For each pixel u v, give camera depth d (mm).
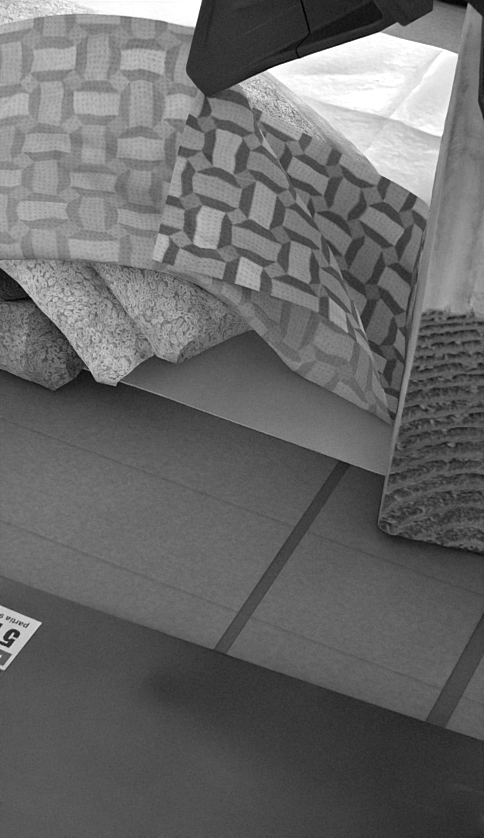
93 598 625
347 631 619
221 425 690
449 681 606
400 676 606
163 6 903
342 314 664
